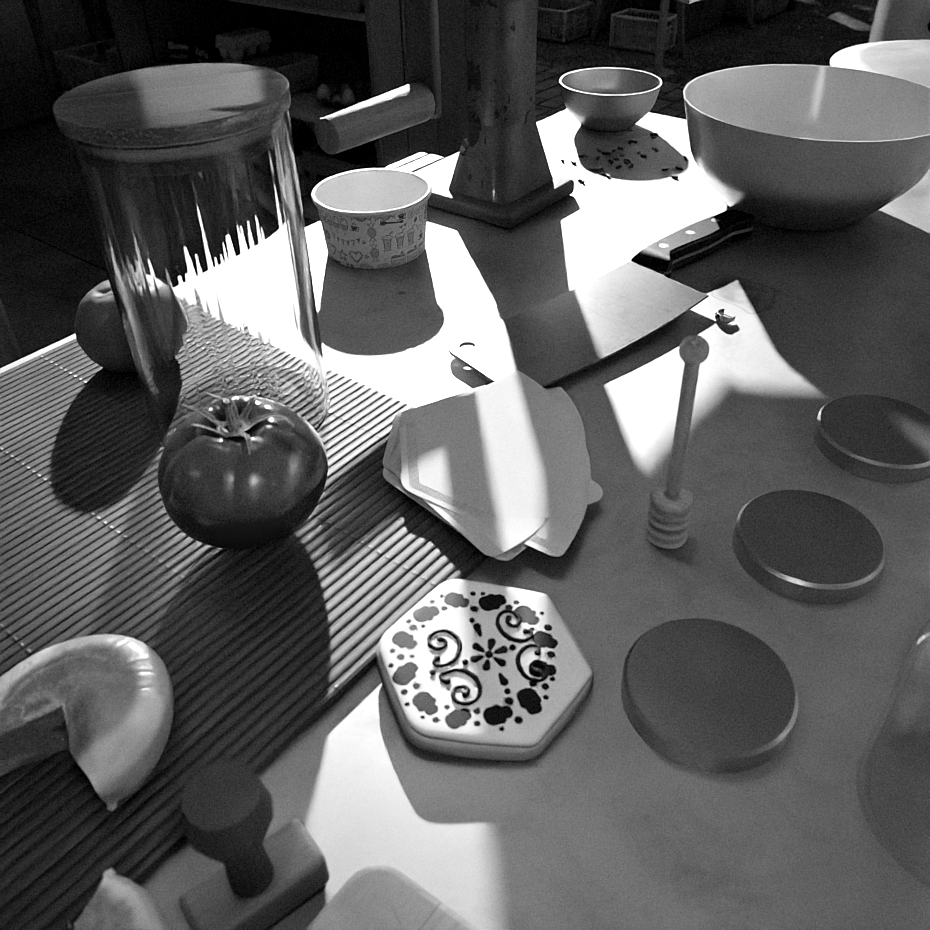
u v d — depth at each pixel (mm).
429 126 2486
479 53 667
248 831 237
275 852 276
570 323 567
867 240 677
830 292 611
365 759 327
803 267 642
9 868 291
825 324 576
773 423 489
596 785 317
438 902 265
